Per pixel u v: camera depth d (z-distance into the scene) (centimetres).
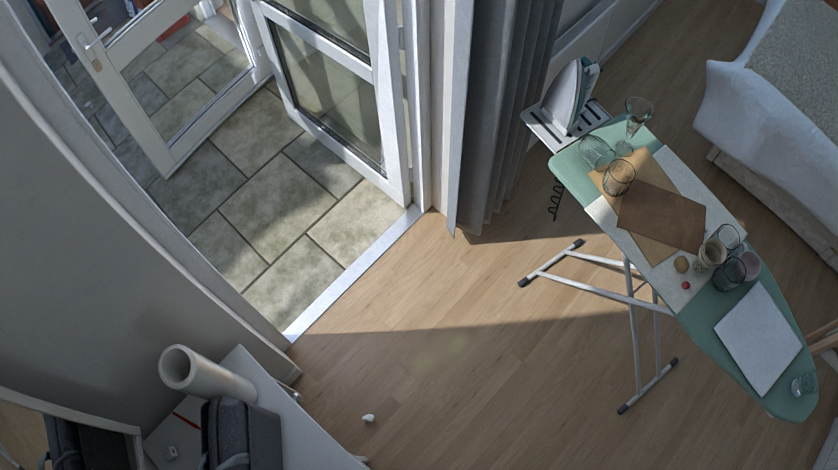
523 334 213.7
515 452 190.4
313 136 261.7
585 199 140.6
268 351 168.6
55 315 76.0
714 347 119.6
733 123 212.3
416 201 239.3
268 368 177.8
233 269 227.9
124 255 85.7
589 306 218.7
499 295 221.9
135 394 114.1
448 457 190.1
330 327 215.7
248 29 241.9
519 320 216.6
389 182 229.3
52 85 61.8
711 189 246.1
